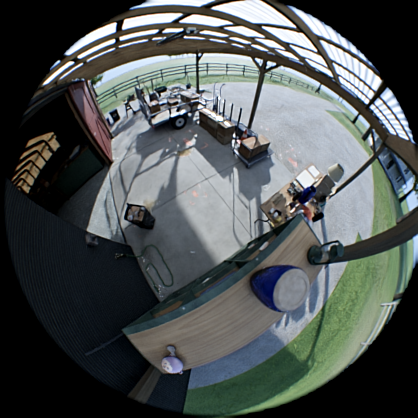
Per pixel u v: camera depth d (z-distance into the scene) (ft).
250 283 1.828
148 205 7.817
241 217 7.701
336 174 4.932
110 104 19.136
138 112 13.969
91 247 3.167
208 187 8.503
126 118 13.430
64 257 1.626
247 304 1.802
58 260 1.330
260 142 8.708
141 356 1.450
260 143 8.452
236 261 3.316
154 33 1.440
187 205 7.915
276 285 1.081
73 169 6.504
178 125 10.878
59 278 1.068
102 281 2.743
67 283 1.263
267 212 5.257
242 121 12.413
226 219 7.621
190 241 7.003
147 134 11.123
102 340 0.957
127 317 2.566
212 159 9.582
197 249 6.832
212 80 22.151
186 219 7.536
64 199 7.164
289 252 2.211
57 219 1.853
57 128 4.785
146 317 2.340
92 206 7.556
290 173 9.431
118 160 9.592
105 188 8.290
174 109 10.830
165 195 8.159
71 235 2.320
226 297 1.867
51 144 5.146
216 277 3.309
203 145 10.267
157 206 7.813
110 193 8.106
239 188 8.556
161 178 8.724
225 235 7.217
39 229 0.954
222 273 3.363
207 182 8.666
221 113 12.078
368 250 1.114
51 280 0.760
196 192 8.317
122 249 5.464
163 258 6.508
